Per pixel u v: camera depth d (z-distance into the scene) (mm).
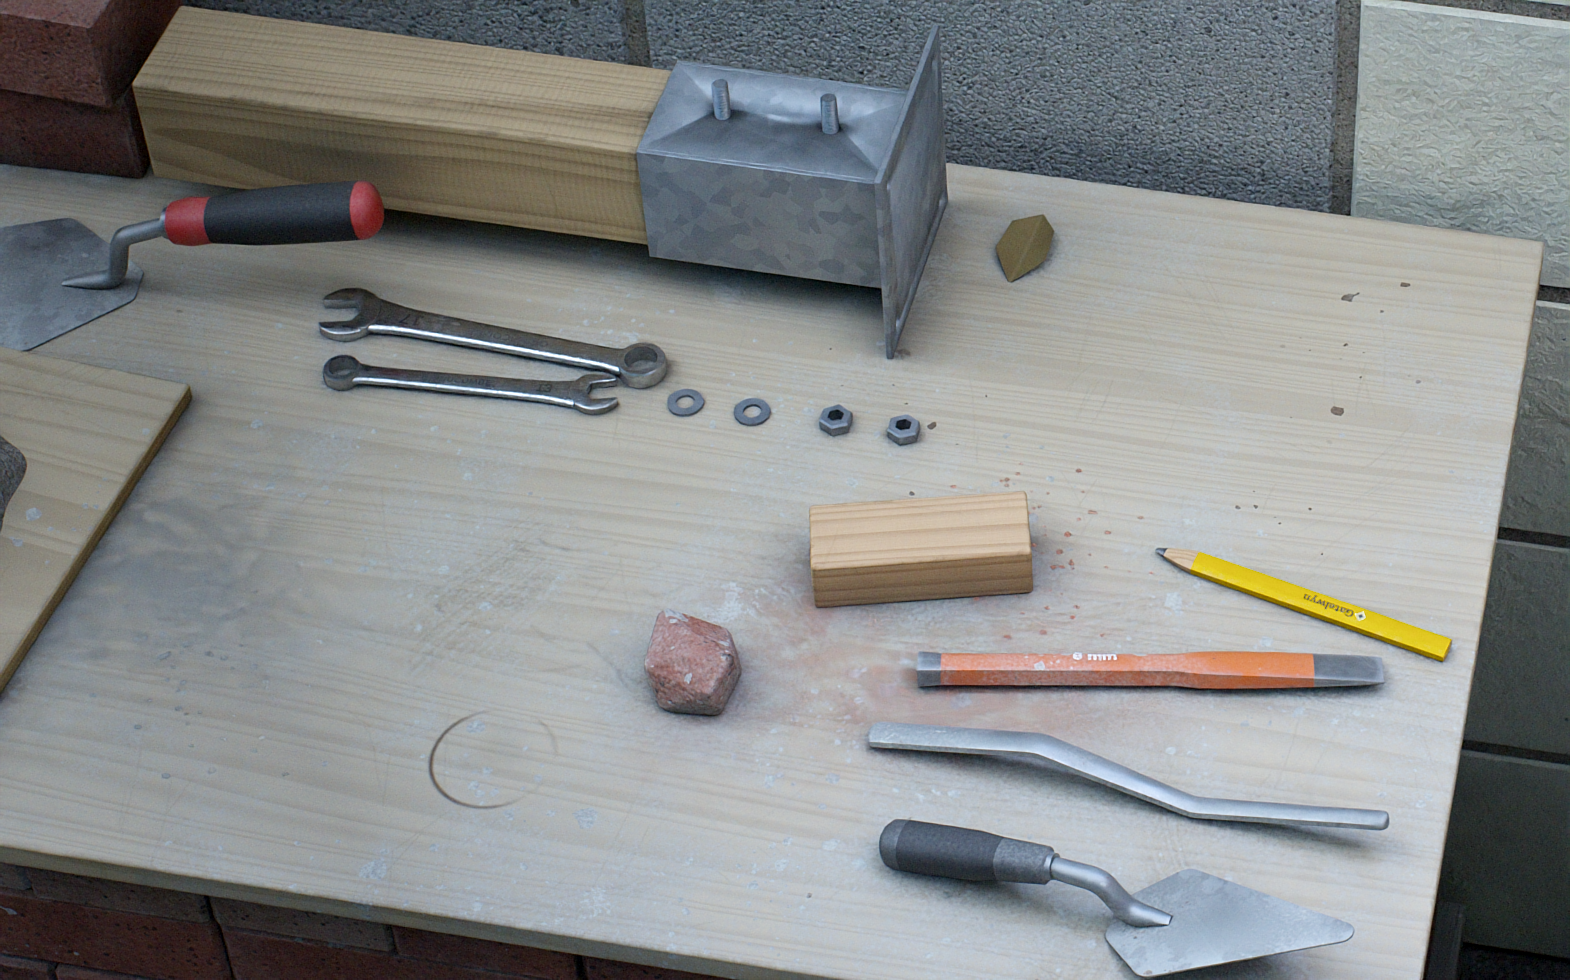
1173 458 2078
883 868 1862
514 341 2125
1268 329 2156
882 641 1973
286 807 1883
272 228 2108
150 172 2237
